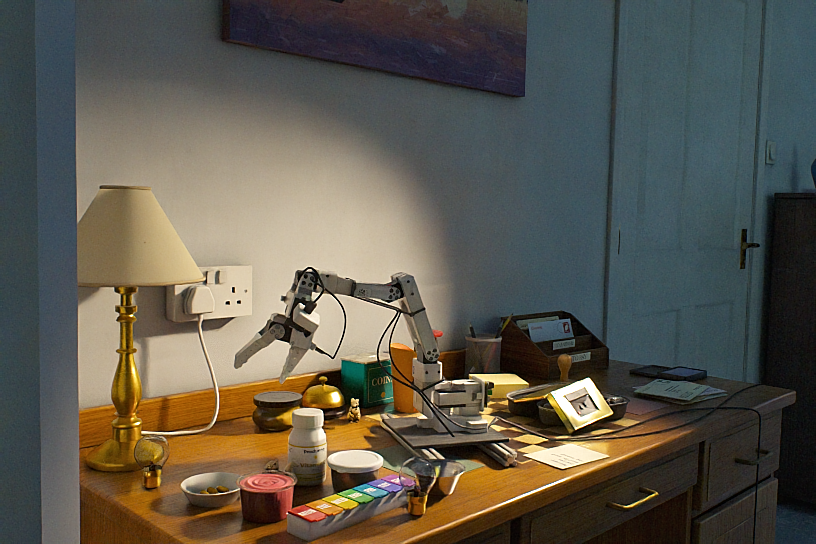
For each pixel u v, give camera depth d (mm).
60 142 519
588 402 1391
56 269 517
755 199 2954
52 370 515
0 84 470
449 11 1703
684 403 1578
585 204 2167
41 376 500
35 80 484
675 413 1508
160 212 1125
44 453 506
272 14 1389
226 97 1364
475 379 1290
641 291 2419
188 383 1350
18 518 494
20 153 480
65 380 534
